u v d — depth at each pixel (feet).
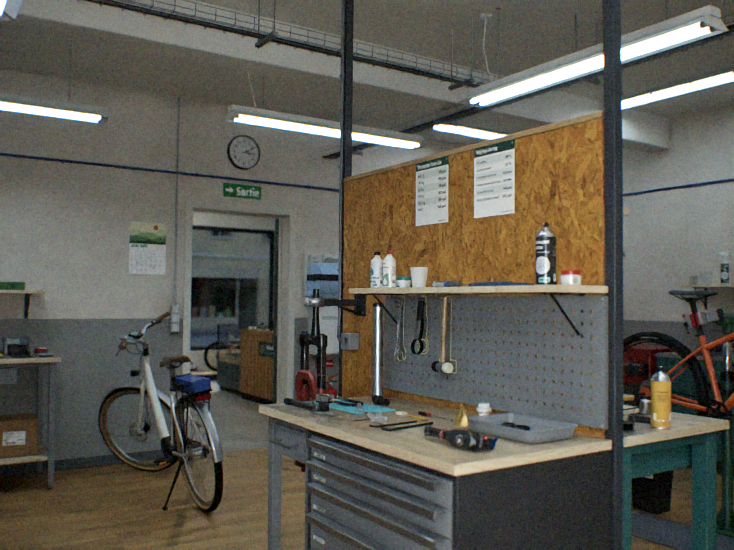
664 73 17.093
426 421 7.983
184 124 19.674
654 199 21.701
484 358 8.440
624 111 20.103
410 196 9.850
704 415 12.820
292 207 21.465
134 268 18.814
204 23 11.333
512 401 8.037
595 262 7.204
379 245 10.450
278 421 8.898
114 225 18.565
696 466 8.171
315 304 10.307
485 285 7.866
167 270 19.314
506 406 8.113
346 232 11.227
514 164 8.192
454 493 5.912
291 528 13.389
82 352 18.045
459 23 14.201
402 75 15.797
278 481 9.004
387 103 20.058
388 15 13.840
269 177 21.068
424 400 9.464
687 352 13.119
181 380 14.168
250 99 19.764
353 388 10.931
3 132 17.150
